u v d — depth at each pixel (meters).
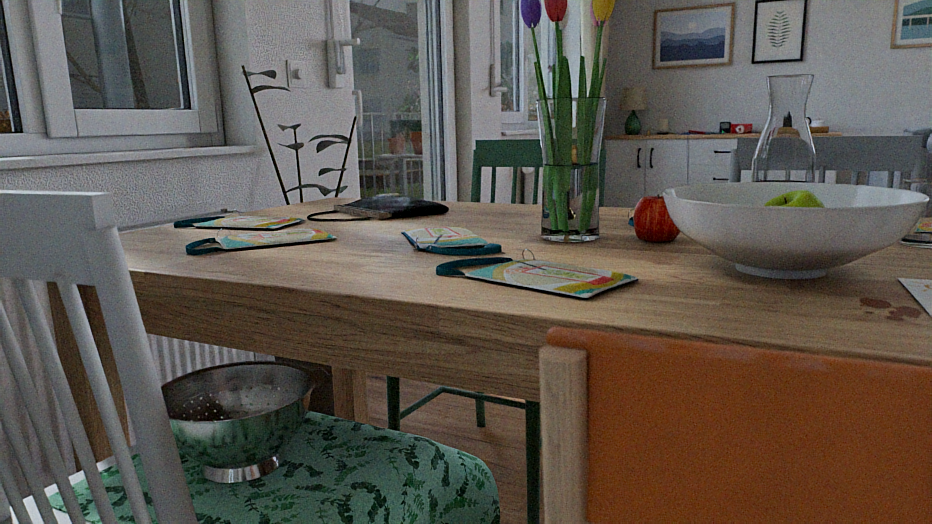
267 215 1.471
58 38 1.694
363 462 0.959
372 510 0.877
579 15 4.866
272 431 0.884
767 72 4.972
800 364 0.365
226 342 0.969
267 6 2.159
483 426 2.104
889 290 0.732
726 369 0.381
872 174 4.080
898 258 0.891
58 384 0.650
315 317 0.883
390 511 0.904
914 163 1.456
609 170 5.224
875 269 0.832
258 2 2.123
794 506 0.381
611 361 0.409
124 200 1.763
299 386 1.018
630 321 0.642
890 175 1.487
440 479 1.008
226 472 0.917
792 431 0.373
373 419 2.178
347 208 1.458
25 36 1.643
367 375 2.561
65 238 0.567
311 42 2.355
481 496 1.066
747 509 0.392
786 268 0.768
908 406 0.346
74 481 0.936
